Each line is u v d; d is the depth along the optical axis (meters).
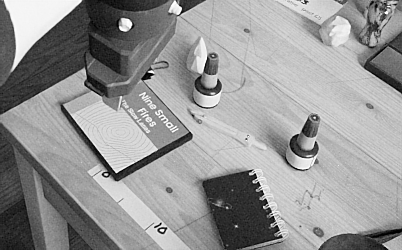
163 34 0.561
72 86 0.786
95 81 0.534
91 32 0.506
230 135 0.757
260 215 0.666
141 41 0.508
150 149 0.713
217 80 0.782
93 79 0.533
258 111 0.801
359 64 0.902
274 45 0.906
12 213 1.494
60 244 0.936
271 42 0.911
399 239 0.684
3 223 1.471
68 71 1.883
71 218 0.767
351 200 0.715
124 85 0.534
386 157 0.773
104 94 0.546
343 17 0.985
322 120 0.805
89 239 0.754
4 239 1.441
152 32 0.484
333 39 0.893
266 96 0.824
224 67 0.855
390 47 0.924
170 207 0.672
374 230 0.688
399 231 0.687
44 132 0.724
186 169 0.714
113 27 0.473
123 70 0.525
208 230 0.657
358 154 0.770
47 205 0.835
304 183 0.724
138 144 0.716
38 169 0.706
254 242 0.641
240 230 0.650
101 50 0.517
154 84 0.810
